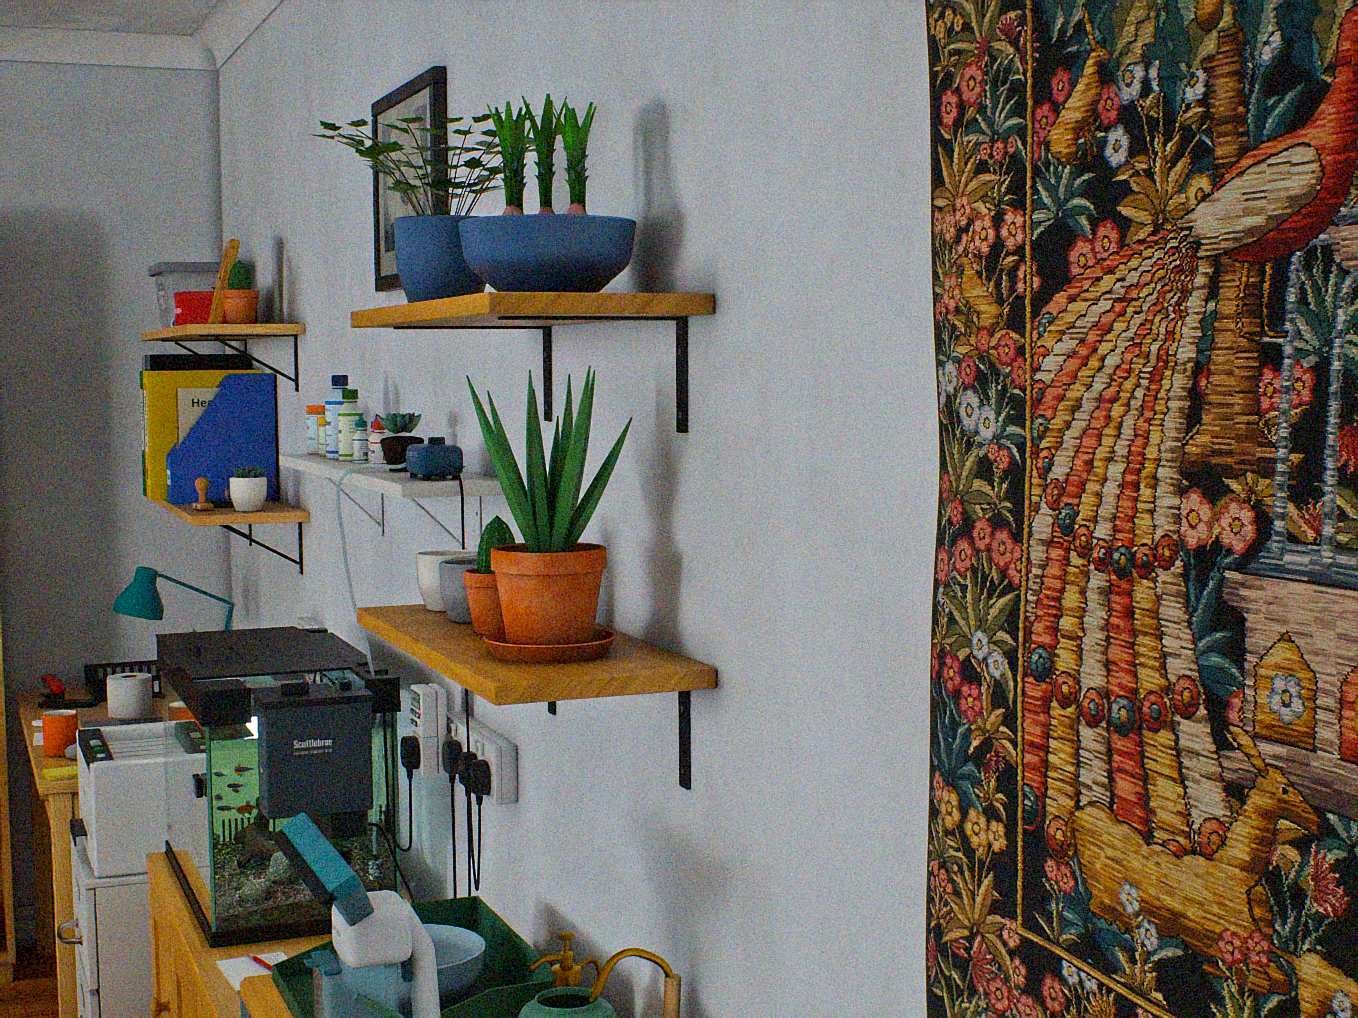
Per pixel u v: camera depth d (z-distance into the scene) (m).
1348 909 1.044
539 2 2.425
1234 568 1.125
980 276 1.380
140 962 3.559
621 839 2.251
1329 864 1.060
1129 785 1.229
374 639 3.501
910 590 1.555
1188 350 1.156
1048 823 1.323
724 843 1.951
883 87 1.565
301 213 4.027
